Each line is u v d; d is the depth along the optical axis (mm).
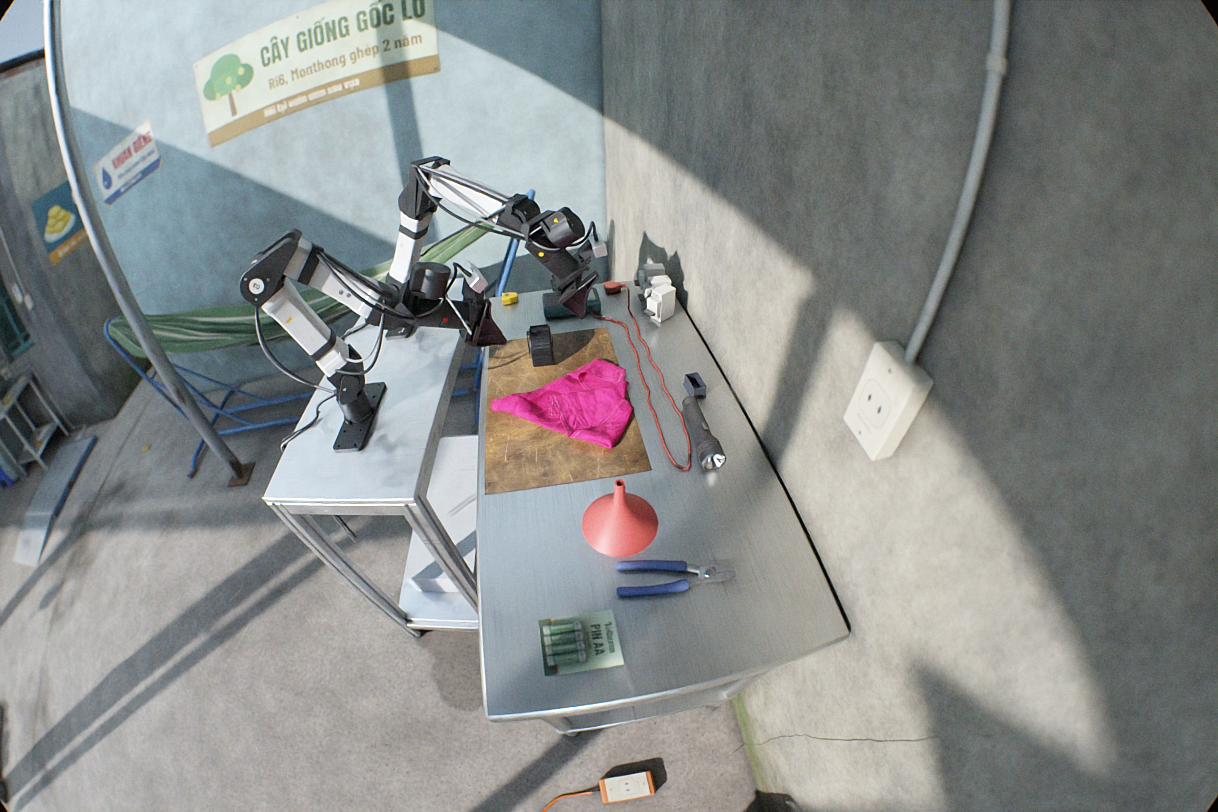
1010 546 266
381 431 803
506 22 1366
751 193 666
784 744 739
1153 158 79
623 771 968
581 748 1022
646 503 690
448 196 794
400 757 957
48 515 1266
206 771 723
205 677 997
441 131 1666
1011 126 191
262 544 1474
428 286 726
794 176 531
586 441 795
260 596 1299
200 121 1191
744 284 770
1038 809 138
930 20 212
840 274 487
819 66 394
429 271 711
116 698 755
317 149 1546
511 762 983
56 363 1559
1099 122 111
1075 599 185
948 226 299
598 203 2078
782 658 500
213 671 1025
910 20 234
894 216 367
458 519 1325
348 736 978
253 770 797
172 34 782
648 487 720
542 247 810
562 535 658
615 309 1121
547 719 666
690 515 677
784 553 617
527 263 2242
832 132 421
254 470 1772
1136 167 97
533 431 816
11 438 1355
